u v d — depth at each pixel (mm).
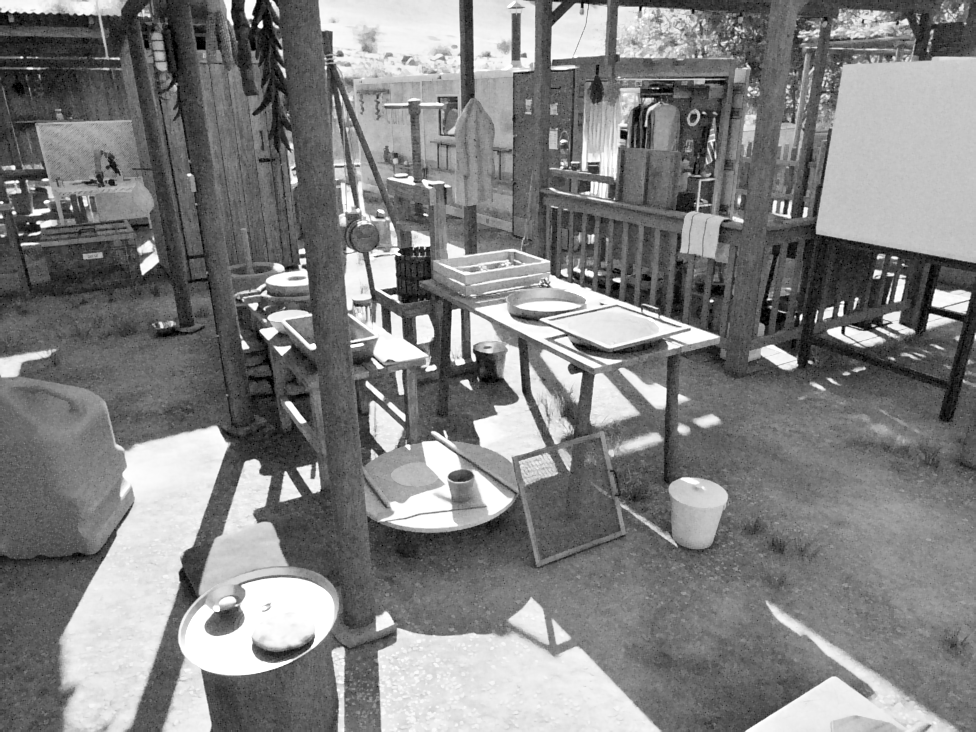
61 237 6216
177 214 6481
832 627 2311
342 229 5043
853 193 3903
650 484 3167
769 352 4722
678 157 4491
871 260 4735
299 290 4028
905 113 3575
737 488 3124
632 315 2949
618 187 5001
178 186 6389
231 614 1917
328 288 1865
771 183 3915
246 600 1970
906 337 4975
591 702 2041
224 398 4137
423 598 2472
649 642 2260
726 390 4143
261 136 6566
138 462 3424
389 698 2065
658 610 2399
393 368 3062
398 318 5565
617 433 3643
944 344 4829
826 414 3820
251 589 2013
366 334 3160
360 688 2101
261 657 1769
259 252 6946
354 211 5030
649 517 2922
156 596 2502
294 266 7211
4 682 2142
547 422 3776
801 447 3473
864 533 2796
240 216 6745
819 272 4211
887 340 4921
